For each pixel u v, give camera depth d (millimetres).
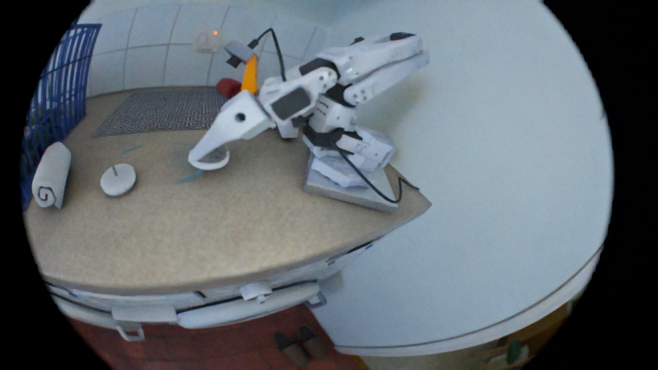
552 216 116
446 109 283
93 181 110
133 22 169
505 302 152
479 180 246
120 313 85
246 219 174
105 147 153
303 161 294
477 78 213
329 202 236
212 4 277
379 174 307
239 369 384
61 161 61
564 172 97
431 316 293
